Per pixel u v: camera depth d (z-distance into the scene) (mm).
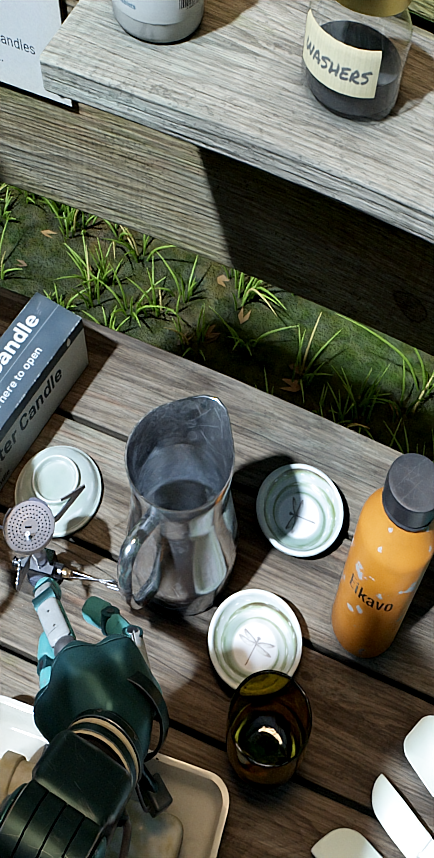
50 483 784
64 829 441
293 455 860
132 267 1881
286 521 826
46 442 817
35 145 673
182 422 682
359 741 782
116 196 698
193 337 1849
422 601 836
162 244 1917
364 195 447
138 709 546
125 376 855
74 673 532
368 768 776
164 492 780
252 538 824
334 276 700
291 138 440
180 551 687
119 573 646
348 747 779
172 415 672
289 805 753
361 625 746
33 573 750
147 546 694
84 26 443
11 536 693
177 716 759
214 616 768
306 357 1886
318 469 861
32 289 1817
